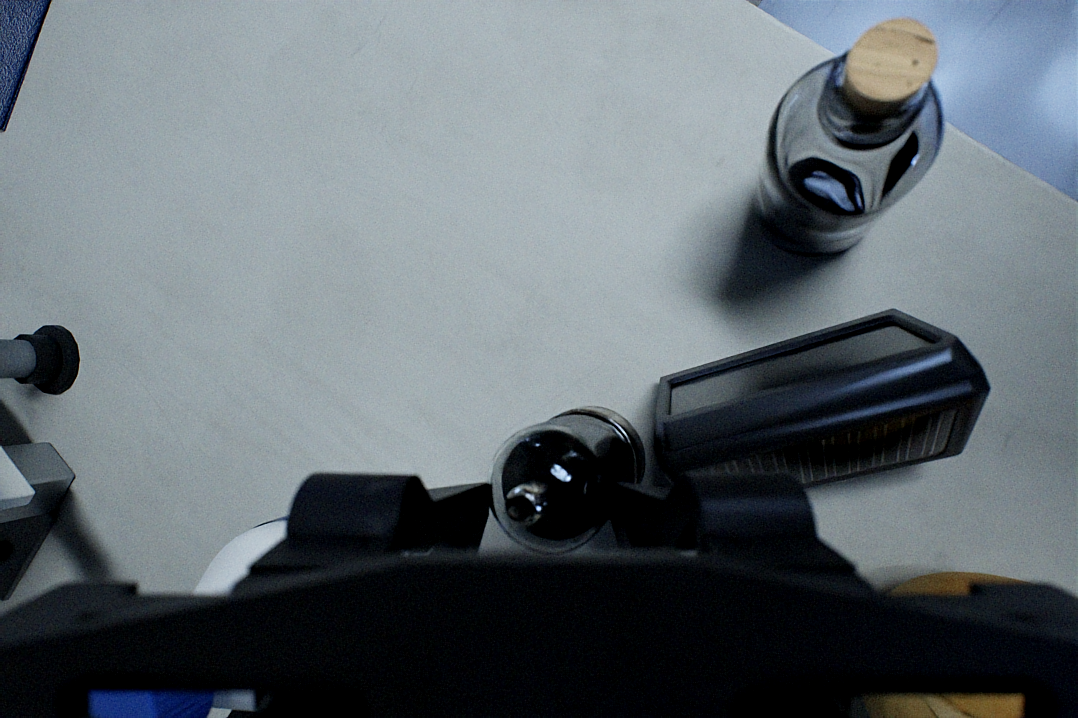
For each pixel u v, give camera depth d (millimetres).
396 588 57
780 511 97
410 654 58
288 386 276
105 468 317
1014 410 184
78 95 320
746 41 208
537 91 234
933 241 190
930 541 192
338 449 268
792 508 97
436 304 250
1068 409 180
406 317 255
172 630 58
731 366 197
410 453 255
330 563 86
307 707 76
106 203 314
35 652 59
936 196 190
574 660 58
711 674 57
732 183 210
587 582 57
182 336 298
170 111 298
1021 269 183
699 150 214
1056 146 227
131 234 308
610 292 225
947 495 190
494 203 241
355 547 92
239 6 282
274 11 276
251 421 284
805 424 151
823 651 57
